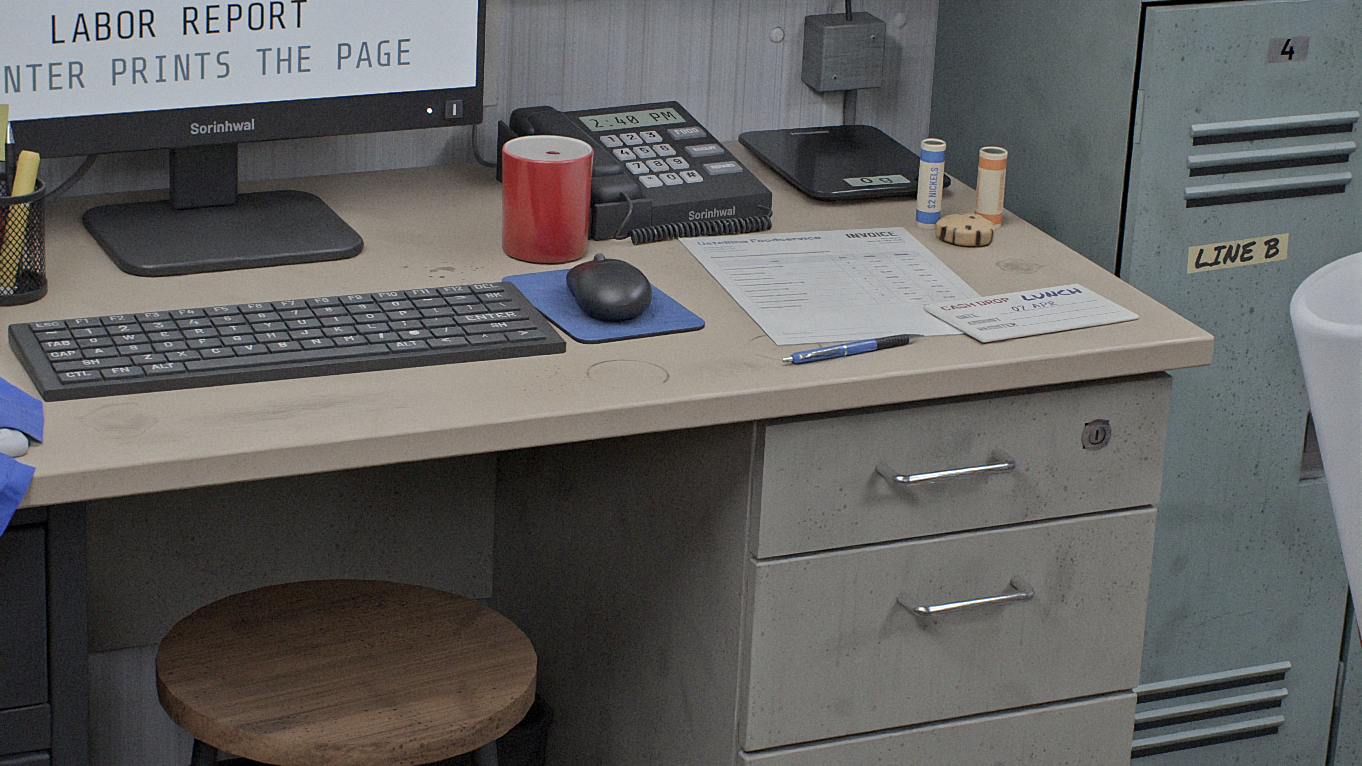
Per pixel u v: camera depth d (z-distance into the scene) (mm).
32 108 2874
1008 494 2884
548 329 2777
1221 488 3258
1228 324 3193
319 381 2672
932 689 2922
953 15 3368
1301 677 3385
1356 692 3423
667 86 3318
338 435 2568
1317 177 3174
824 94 3393
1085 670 2986
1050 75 3207
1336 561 3351
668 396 2679
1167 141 3091
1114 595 2970
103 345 2678
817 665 2863
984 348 2819
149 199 3082
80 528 2666
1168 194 3112
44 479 2475
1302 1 3100
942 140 3416
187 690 2773
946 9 3380
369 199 3113
